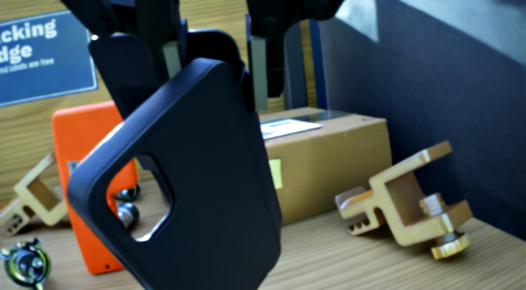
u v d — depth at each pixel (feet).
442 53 1.355
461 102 1.313
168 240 0.476
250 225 0.652
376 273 0.988
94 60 0.617
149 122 0.403
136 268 0.437
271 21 0.440
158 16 0.432
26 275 0.967
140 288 1.032
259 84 0.515
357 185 1.450
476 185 1.305
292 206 1.341
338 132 1.374
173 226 0.477
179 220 0.484
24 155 1.824
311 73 2.187
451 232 0.967
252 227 0.661
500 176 1.188
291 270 1.061
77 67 1.826
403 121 1.671
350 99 2.077
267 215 0.697
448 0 1.259
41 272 1.057
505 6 1.032
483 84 1.196
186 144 0.456
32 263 0.987
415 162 0.959
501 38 1.080
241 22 2.022
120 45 0.580
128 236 0.413
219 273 0.609
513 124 1.103
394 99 1.704
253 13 0.437
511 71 1.071
